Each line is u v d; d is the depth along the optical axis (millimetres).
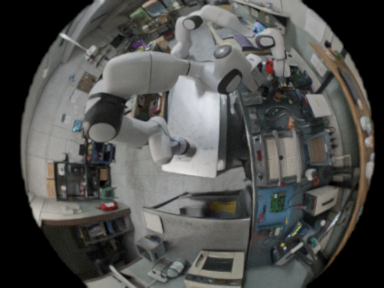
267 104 574
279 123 532
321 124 330
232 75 277
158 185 1690
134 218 1819
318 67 248
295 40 312
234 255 403
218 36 860
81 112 1846
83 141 1956
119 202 2083
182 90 949
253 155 569
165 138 478
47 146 703
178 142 577
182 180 1547
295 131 390
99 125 155
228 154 1373
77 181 1576
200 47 1944
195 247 541
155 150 448
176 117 915
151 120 468
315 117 345
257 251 418
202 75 354
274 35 235
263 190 510
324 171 344
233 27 308
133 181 1942
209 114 807
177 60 203
